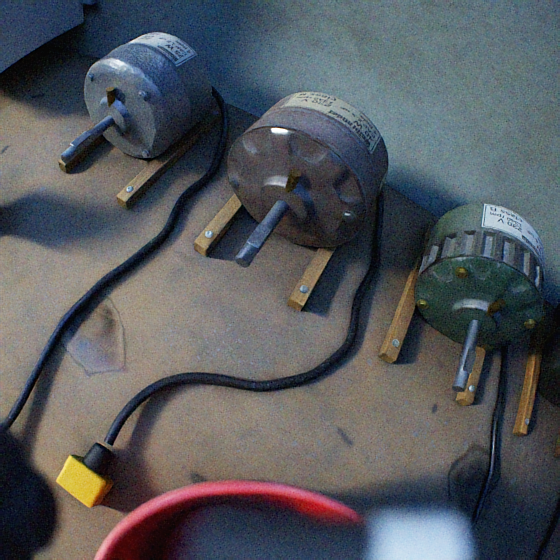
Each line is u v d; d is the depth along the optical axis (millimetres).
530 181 222
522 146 205
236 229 250
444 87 208
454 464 204
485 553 174
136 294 216
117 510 158
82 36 304
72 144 197
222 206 256
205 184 262
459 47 177
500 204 254
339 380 217
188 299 221
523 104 181
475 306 192
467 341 192
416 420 214
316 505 100
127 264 217
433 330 246
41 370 178
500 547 176
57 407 175
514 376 243
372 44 209
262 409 201
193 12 242
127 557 93
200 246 228
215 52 271
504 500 195
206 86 228
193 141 272
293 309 232
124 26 277
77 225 227
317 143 176
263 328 223
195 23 251
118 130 223
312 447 196
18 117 263
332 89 256
